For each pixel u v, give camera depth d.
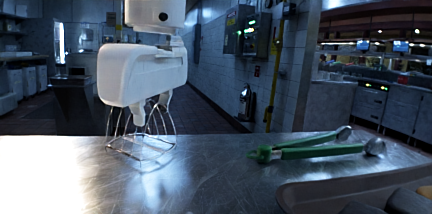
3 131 2.563
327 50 5.611
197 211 0.254
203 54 5.565
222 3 4.082
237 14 2.781
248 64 2.980
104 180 0.299
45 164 0.322
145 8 0.275
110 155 0.373
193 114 4.034
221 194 0.290
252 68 2.862
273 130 2.360
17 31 4.345
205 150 0.421
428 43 3.238
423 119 2.838
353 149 0.418
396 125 3.290
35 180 0.278
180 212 0.250
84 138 0.434
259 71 2.675
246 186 0.312
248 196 0.289
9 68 3.562
